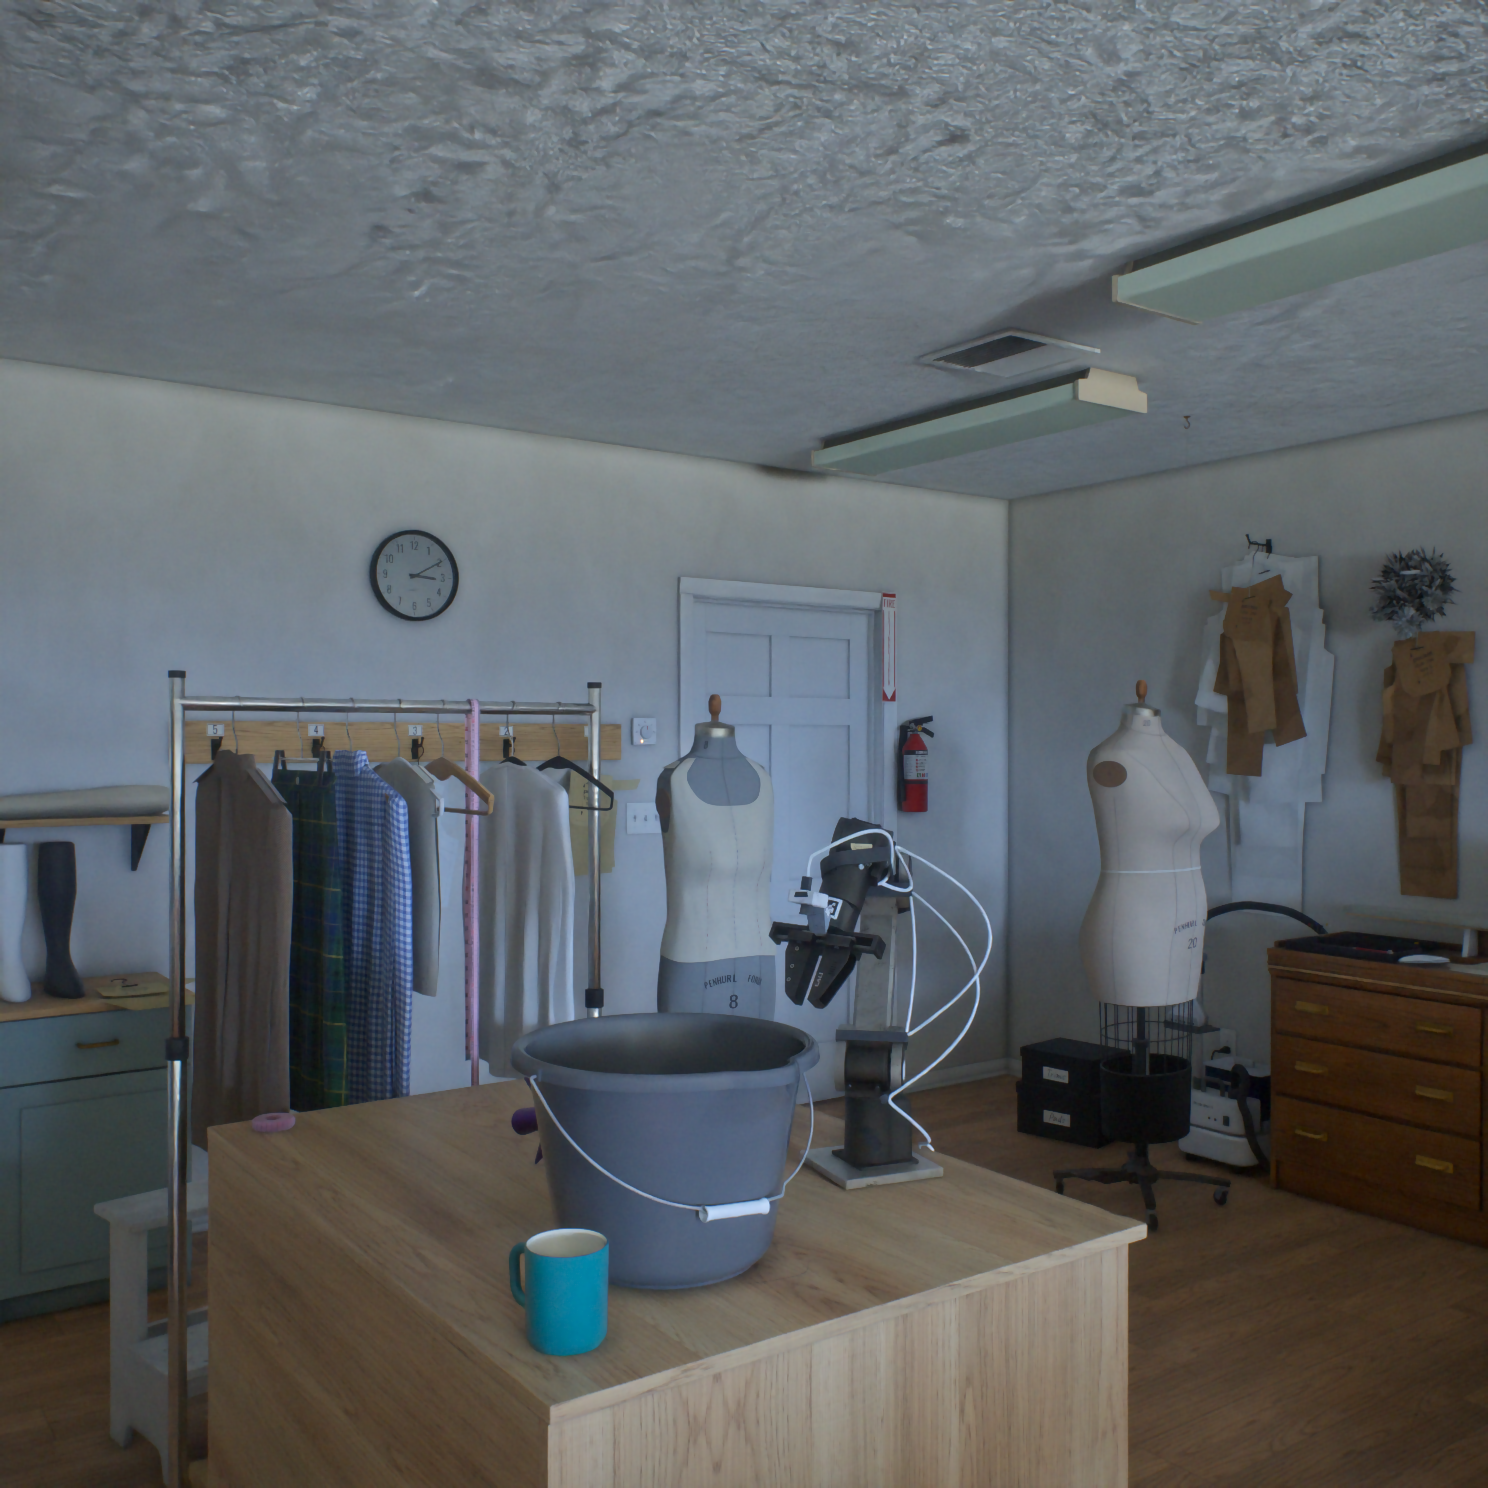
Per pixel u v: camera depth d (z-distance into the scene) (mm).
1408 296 3416
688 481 5321
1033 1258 1600
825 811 5830
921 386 4286
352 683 4567
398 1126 2143
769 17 2100
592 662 5083
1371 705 4919
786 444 5127
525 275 3266
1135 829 4364
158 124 2467
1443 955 4520
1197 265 2962
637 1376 1301
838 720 5851
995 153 2586
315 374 4151
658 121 2453
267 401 4406
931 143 2543
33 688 4024
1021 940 6258
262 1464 1919
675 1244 1483
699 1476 1339
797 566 5625
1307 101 2375
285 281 3310
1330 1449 2964
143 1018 3757
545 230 2978
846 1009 5899
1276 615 5100
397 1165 1946
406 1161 1965
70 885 3846
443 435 4747
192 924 4280
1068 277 3278
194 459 4279
